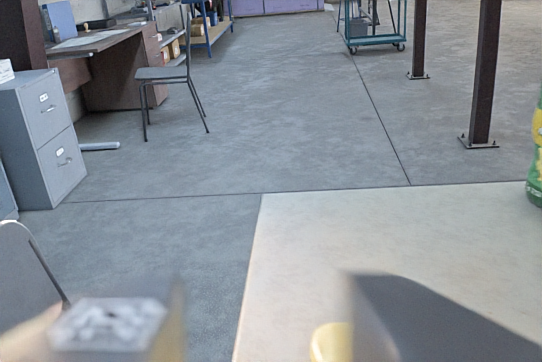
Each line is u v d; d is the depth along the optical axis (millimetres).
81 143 3646
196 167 3027
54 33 3534
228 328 1681
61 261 2168
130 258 2142
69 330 82
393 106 3813
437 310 90
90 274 2056
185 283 1938
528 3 9117
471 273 695
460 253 742
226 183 2771
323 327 523
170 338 97
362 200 923
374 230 822
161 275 110
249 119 3839
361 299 95
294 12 10185
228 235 2244
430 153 2908
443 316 87
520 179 2501
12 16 2799
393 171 2723
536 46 5449
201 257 2097
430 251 753
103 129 3920
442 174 2634
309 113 3845
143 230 2359
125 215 2519
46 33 3760
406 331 81
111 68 4169
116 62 4142
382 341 77
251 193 2629
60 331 81
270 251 791
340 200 931
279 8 10250
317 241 806
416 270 713
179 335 107
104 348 76
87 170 3138
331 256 763
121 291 101
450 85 4216
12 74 2591
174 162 3136
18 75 2670
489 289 660
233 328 1679
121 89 4251
